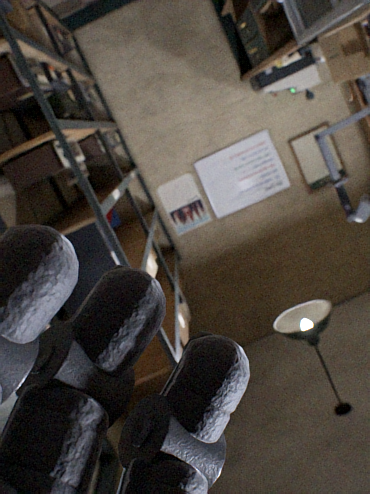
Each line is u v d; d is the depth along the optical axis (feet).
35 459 0.282
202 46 13.208
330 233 14.364
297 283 14.657
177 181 13.936
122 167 13.823
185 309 11.514
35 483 0.276
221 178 13.920
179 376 0.346
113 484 6.811
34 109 11.688
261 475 9.749
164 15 13.024
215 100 13.507
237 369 0.344
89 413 0.306
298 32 7.369
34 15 9.977
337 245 14.445
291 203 14.152
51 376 0.306
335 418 10.319
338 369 11.840
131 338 0.328
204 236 14.291
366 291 14.763
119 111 13.505
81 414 0.303
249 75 11.960
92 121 9.658
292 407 11.280
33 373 0.321
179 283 12.854
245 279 14.592
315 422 10.476
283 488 9.197
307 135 13.746
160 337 7.351
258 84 12.088
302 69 11.966
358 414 10.127
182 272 14.149
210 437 0.339
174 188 13.972
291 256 14.480
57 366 0.308
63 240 0.296
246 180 13.949
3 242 0.284
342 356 12.261
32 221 8.350
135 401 8.120
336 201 14.172
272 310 14.815
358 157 13.925
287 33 9.380
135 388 8.063
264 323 14.895
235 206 14.096
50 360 0.318
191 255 14.400
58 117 10.491
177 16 13.037
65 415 0.300
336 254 14.501
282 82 12.042
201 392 0.337
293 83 12.053
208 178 13.911
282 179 13.968
